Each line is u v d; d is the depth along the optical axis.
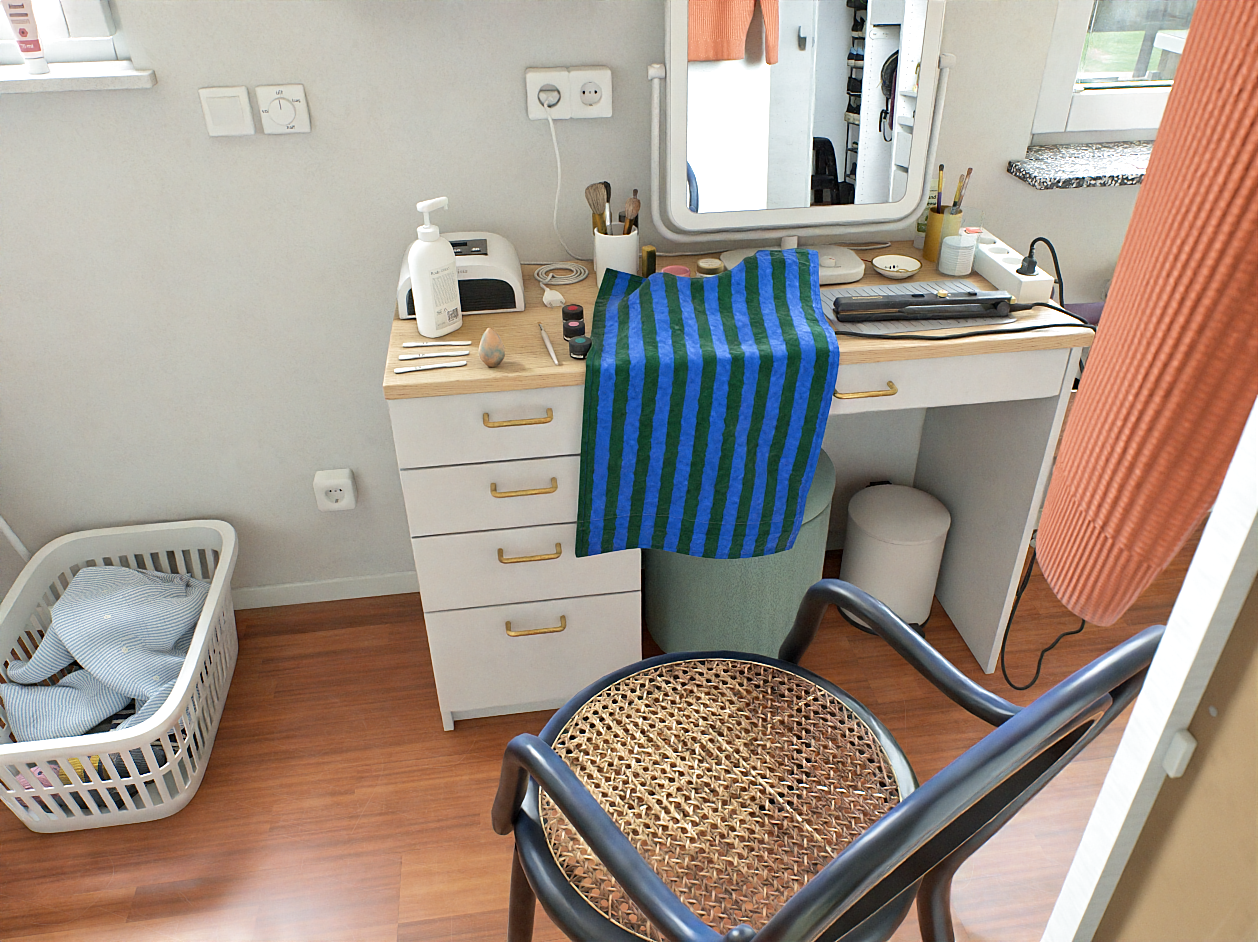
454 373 1.398
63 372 1.769
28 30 1.470
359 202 1.683
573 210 1.748
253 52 1.531
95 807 1.590
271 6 1.500
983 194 1.850
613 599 1.665
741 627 1.797
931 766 1.731
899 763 1.189
